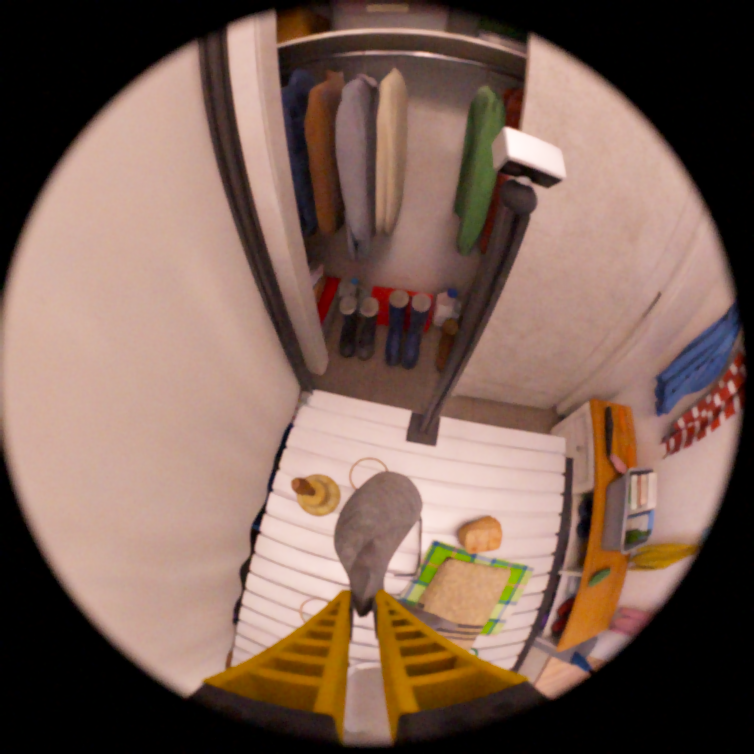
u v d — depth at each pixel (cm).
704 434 30.4
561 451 48.1
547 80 18.0
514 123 43.6
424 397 154.9
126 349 14.5
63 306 7.3
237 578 35.2
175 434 22.1
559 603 65.1
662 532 39.6
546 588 32.3
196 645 16.4
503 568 36.1
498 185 68.0
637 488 58.8
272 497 45.5
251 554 99.8
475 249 137.1
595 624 37.6
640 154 18.8
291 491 46.2
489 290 20.5
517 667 20.5
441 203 117.9
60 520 5.6
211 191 18.5
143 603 11.4
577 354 99.4
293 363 46.1
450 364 30.1
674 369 53.3
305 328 125.3
